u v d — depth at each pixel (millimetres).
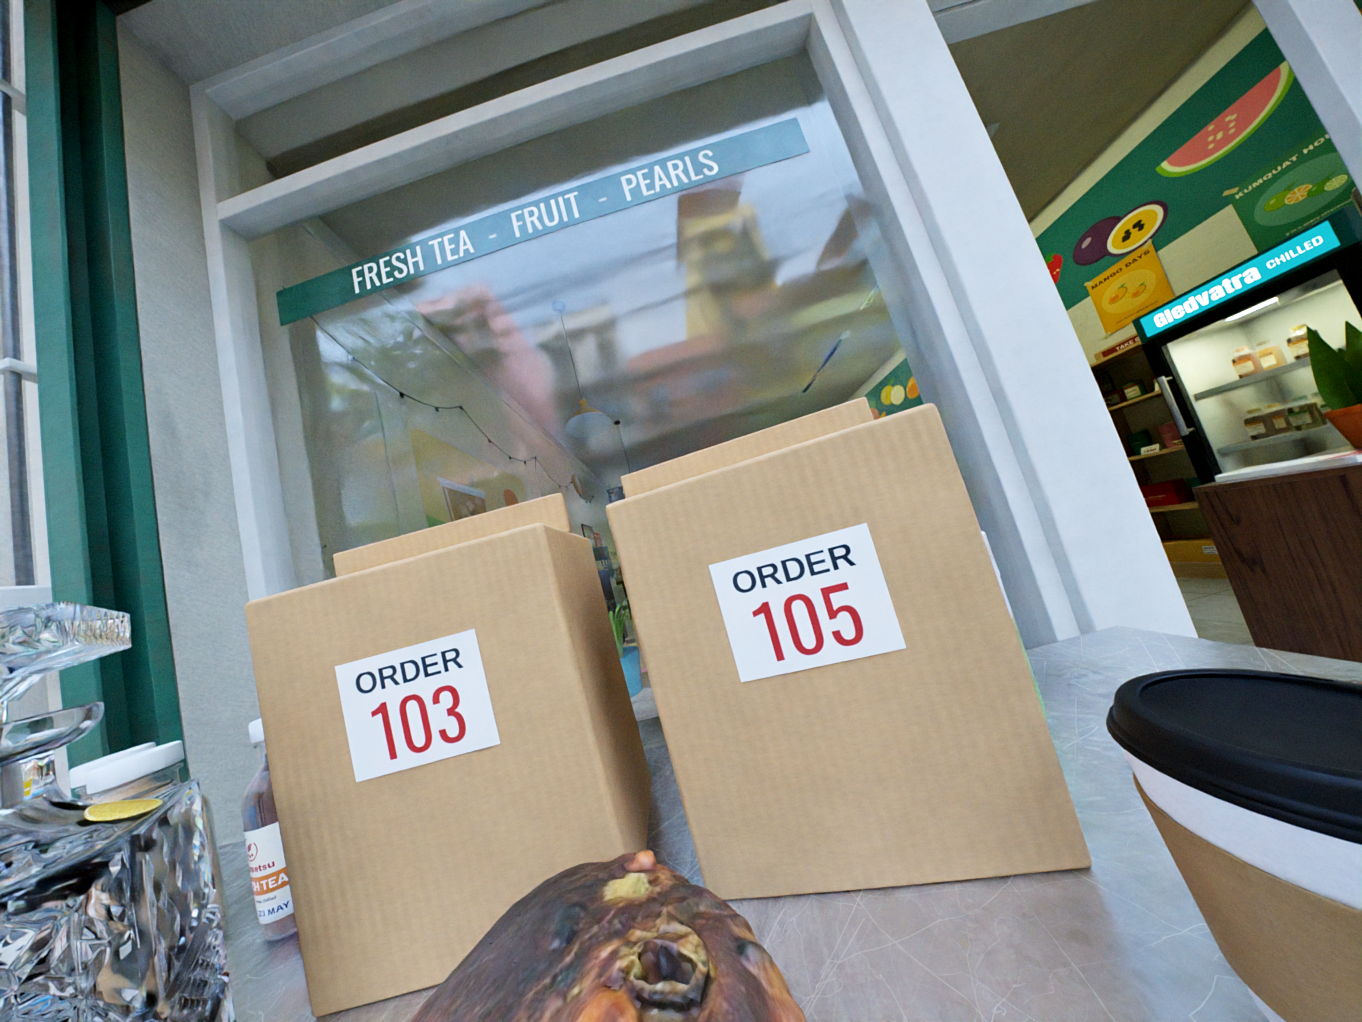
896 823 149
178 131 691
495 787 166
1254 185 1389
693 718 170
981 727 144
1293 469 765
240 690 573
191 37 676
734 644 166
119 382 527
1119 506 505
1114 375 2000
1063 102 1503
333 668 171
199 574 561
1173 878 124
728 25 643
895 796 150
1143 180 1683
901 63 588
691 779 169
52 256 496
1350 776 65
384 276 677
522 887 162
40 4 545
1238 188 1428
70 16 600
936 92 579
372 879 161
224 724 542
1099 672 252
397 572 177
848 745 154
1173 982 100
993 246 550
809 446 163
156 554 518
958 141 569
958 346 563
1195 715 91
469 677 171
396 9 705
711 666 169
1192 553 1725
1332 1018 72
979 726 144
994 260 548
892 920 137
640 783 237
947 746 146
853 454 159
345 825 164
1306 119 1246
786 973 130
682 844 206
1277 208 1354
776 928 146
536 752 168
